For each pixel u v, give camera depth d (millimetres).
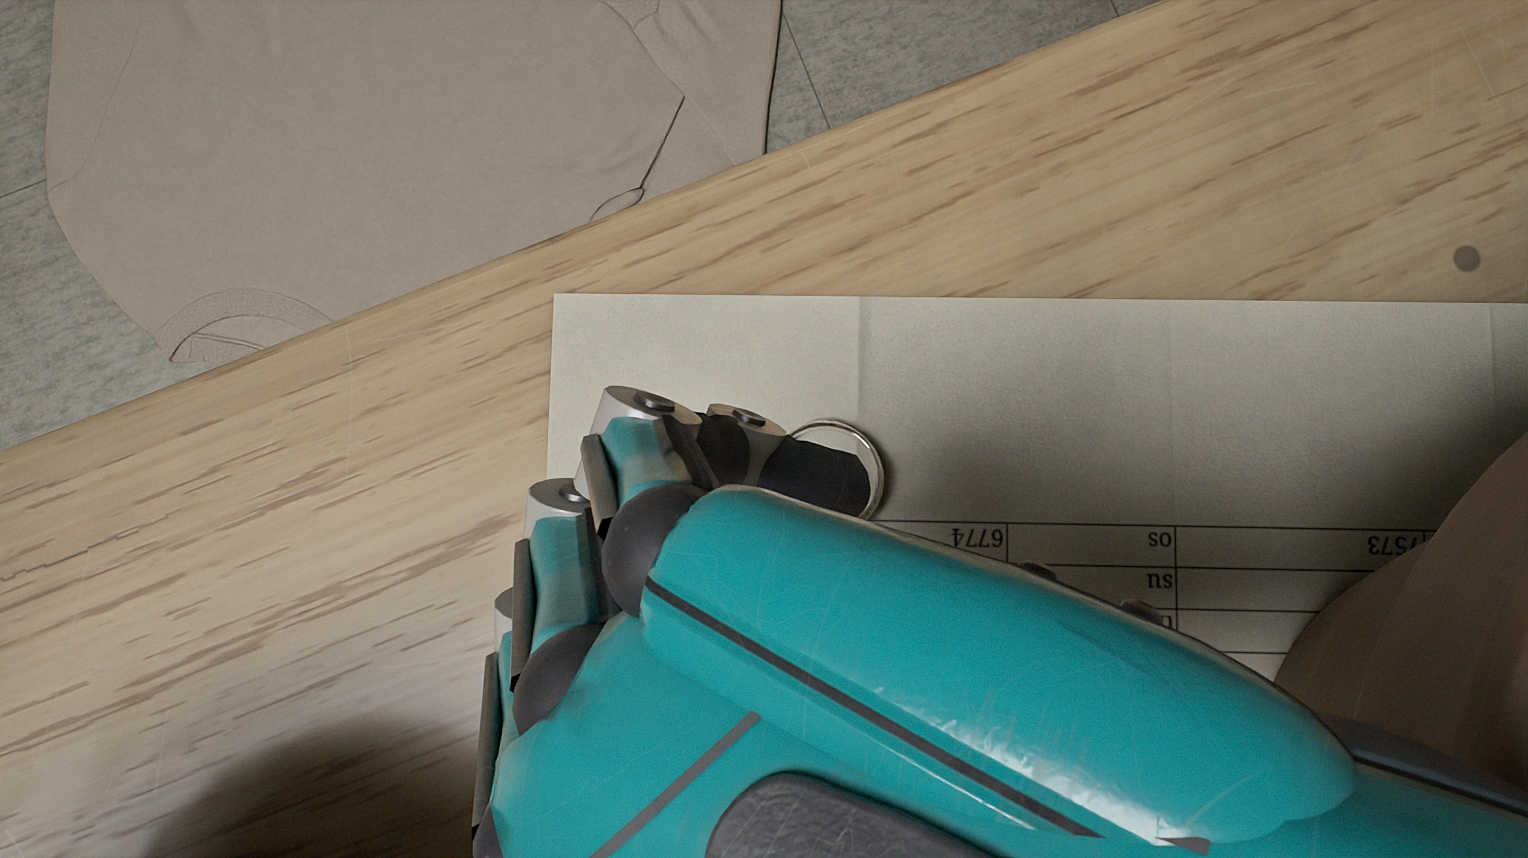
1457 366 183
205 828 183
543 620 84
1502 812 55
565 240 192
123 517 189
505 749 77
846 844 60
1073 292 187
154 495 189
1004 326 186
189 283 1081
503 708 100
